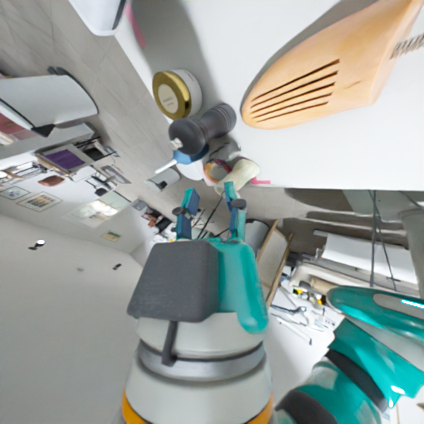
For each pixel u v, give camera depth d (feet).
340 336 1.104
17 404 2.447
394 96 0.397
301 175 0.773
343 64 0.300
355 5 0.314
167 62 0.594
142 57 0.624
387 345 0.916
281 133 0.629
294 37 0.389
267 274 4.358
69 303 5.157
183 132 0.476
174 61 0.579
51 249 8.334
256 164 0.856
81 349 3.849
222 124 0.599
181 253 0.181
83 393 3.018
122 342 4.728
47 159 5.117
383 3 0.253
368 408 0.710
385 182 0.604
